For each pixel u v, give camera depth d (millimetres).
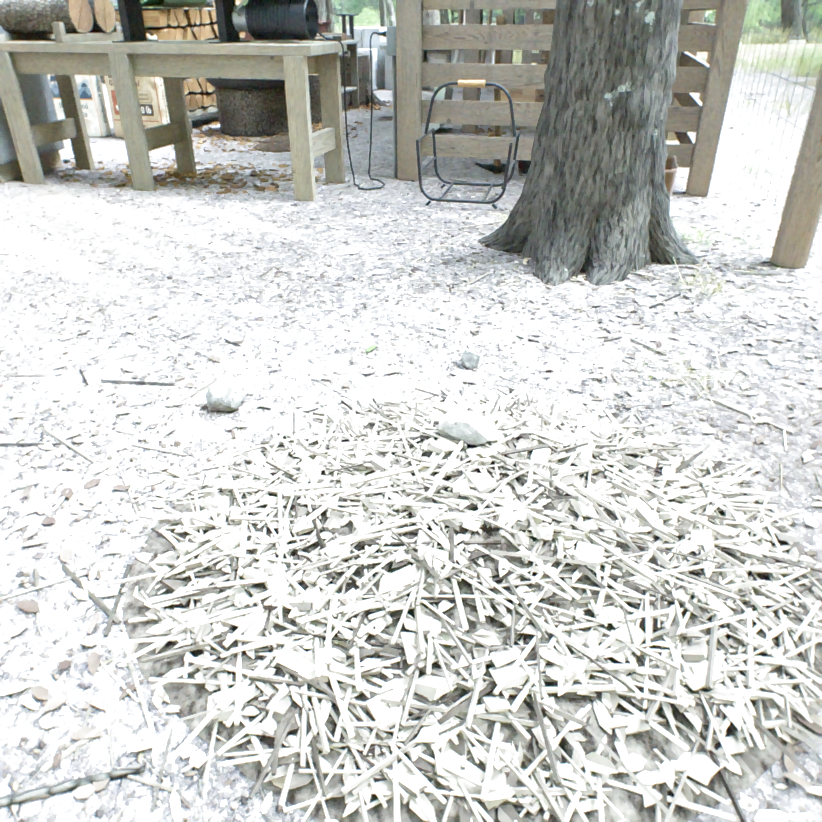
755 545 975
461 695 767
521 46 3053
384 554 897
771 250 2386
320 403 1449
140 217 2777
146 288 2057
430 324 1818
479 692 748
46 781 735
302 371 1579
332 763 734
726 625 857
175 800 713
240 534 1007
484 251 2377
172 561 987
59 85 3448
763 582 909
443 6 3054
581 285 2078
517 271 2192
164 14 4377
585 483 1038
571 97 1994
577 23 1909
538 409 1269
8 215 2806
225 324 1818
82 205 2952
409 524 942
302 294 2013
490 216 2788
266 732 754
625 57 1897
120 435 1339
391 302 1956
